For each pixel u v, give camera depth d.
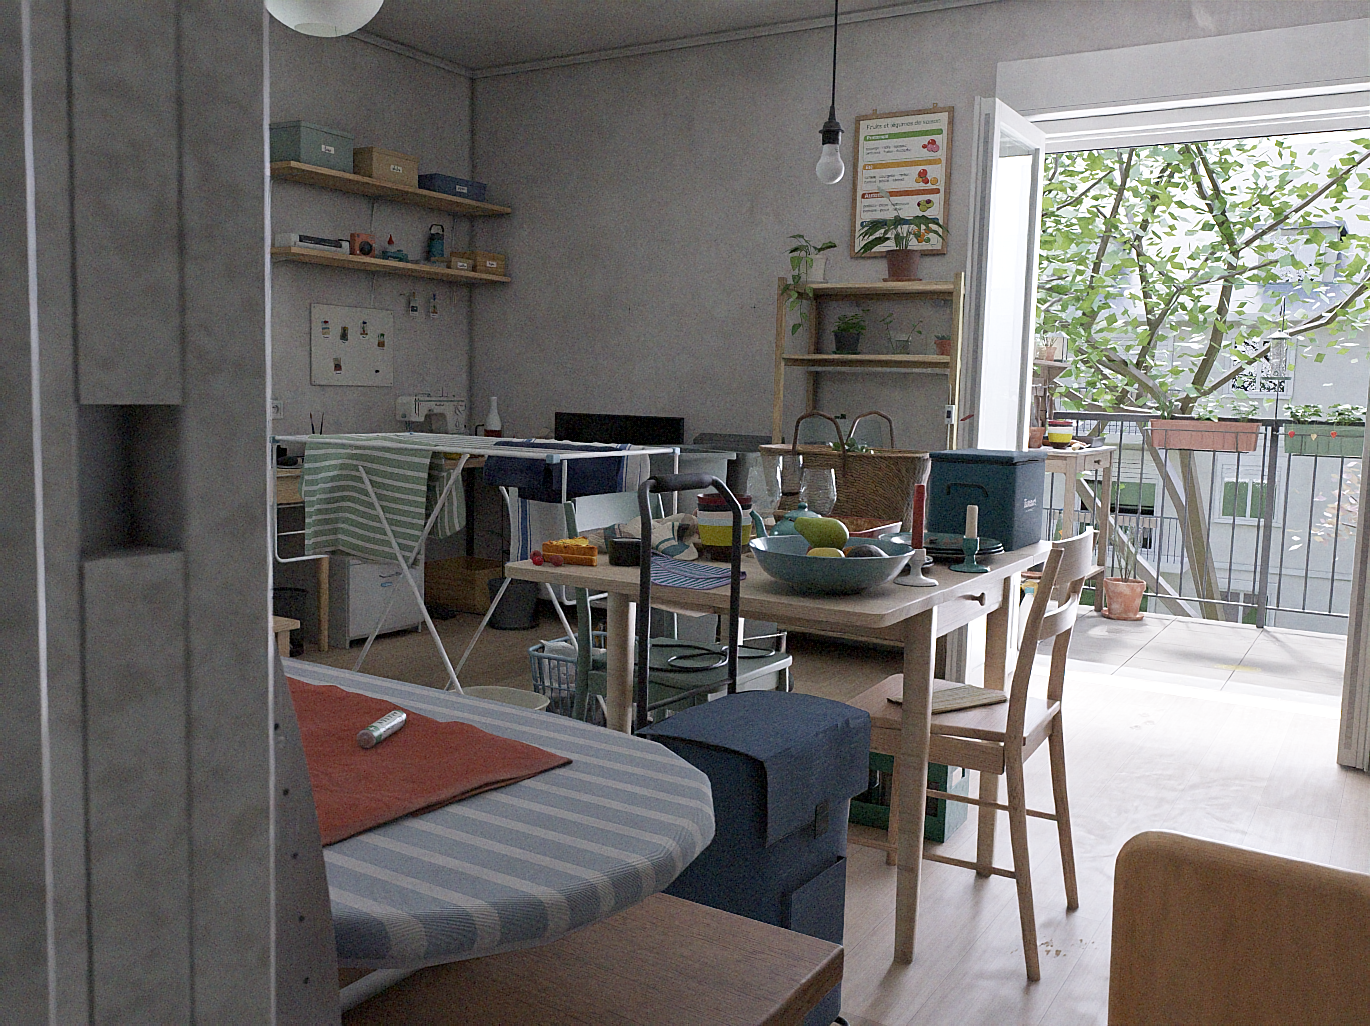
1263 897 0.777
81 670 0.189
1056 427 5.617
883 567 2.033
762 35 5.181
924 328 4.897
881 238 4.719
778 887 1.679
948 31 4.756
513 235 5.994
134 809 0.199
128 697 0.196
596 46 5.542
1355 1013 0.755
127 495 0.208
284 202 5.128
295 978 0.381
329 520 3.294
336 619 4.863
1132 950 0.832
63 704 0.187
